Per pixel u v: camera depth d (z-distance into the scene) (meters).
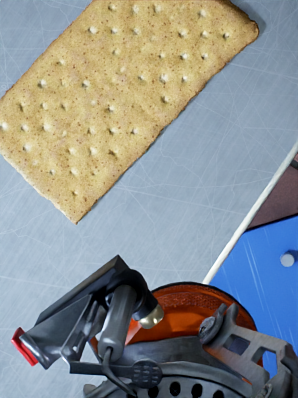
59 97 0.496
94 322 0.192
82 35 0.492
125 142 0.500
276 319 1.432
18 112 0.498
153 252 0.513
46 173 0.503
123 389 0.153
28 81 0.496
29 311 0.518
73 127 0.499
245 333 0.176
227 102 0.501
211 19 0.490
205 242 0.512
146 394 0.161
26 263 0.514
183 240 0.512
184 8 0.490
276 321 1.433
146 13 0.490
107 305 0.192
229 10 0.490
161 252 0.513
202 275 0.515
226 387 0.162
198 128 0.503
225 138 0.504
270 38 0.496
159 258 0.513
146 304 0.189
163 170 0.506
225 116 0.502
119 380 0.153
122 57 0.493
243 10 0.494
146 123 0.498
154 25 0.491
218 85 0.500
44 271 0.514
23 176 0.503
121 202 0.509
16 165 0.502
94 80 0.495
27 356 0.197
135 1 0.489
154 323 0.190
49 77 0.495
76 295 0.192
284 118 0.502
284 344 0.154
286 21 0.495
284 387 0.136
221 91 0.500
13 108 0.497
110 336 0.161
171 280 0.515
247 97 0.501
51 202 0.509
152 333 0.204
